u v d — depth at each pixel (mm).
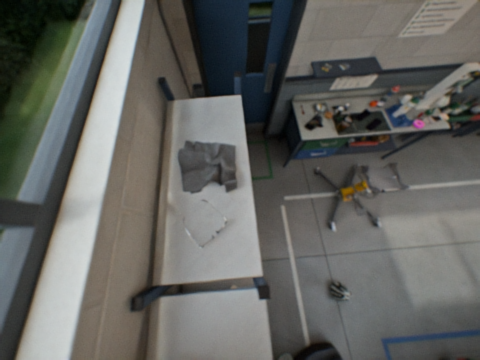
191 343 535
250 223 664
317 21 1316
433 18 1357
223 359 519
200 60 1543
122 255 505
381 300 2055
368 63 1600
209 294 581
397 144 2829
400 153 2767
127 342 496
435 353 1870
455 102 2187
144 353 574
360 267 2187
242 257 621
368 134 1879
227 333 542
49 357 323
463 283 2101
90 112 539
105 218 451
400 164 2697
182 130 830
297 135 2175
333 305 2047
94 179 455
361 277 2146
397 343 1908
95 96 563
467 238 2285
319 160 2751
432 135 2878
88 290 384
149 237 666
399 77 1896
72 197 438
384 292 2084
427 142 2831
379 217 2307
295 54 1550
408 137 2734
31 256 364
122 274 499
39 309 351
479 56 1727
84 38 617
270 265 2216
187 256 626
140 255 596
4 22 3635
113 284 461
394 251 2246
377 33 1437
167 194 713
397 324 1969
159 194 786
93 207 427
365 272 2166
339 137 1877
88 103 546
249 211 681
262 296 481
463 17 1375
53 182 420
